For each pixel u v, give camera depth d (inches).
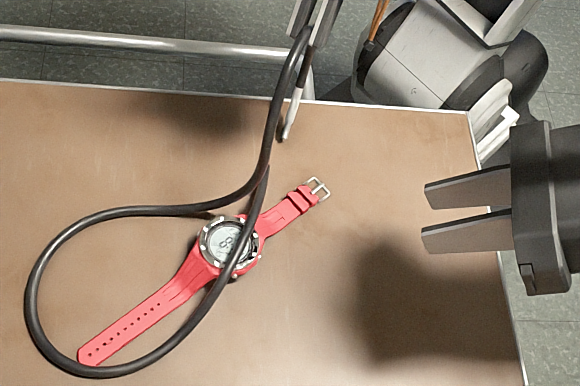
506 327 22.21
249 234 20.51
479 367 21.35
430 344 21.41
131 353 19.51
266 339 20.47
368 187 23.83
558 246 14.94
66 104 23.12
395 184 24.11
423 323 21.71
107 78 59.31
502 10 31.97
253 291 21.14
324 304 21.38
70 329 19.51
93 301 20.03
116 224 21.34
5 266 20.03
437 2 31.10
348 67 65.25
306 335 20.77
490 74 32.58
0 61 58.06
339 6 18.58
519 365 21.64
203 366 19.72
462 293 22.51
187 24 64.01
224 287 21.02
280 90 17.80
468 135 25.85
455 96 32.19
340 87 55.13
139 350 19.59
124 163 22.45
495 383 21.19
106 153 22.50
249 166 23.31
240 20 65.52
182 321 20.25
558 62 71.15
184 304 20.51
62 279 20.17
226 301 20.81
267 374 19.96
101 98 23.50
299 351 20.49
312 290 21.53
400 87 33.45
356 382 20.36
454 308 22.18
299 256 22.02
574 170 15.83
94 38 25.24
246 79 62.18
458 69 31.81
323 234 22.58
